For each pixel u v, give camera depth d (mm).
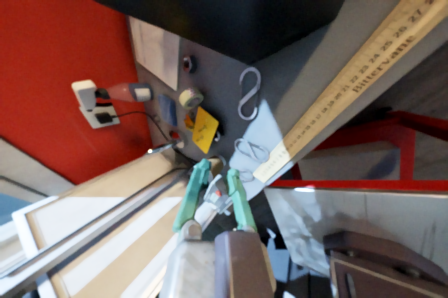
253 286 56
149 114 465
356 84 115
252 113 207
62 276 240
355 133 514
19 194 295
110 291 249
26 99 236
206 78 226
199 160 401
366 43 99
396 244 240
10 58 197
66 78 263
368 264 256
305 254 464
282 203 400
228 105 227
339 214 295
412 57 91
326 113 142
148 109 448
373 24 95
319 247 397
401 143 442
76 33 237
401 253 226
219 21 69
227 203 344
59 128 304
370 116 588
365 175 492
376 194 227
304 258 482
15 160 265
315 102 143
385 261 240
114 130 428
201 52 204
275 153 213
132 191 415
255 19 76
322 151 608
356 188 258
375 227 257
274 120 190
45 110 266
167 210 412
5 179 267
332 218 313
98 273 261
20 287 181
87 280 249
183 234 84
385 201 223
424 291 195
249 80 181
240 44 102
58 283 233
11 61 199
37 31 202
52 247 209
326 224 334
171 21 59
